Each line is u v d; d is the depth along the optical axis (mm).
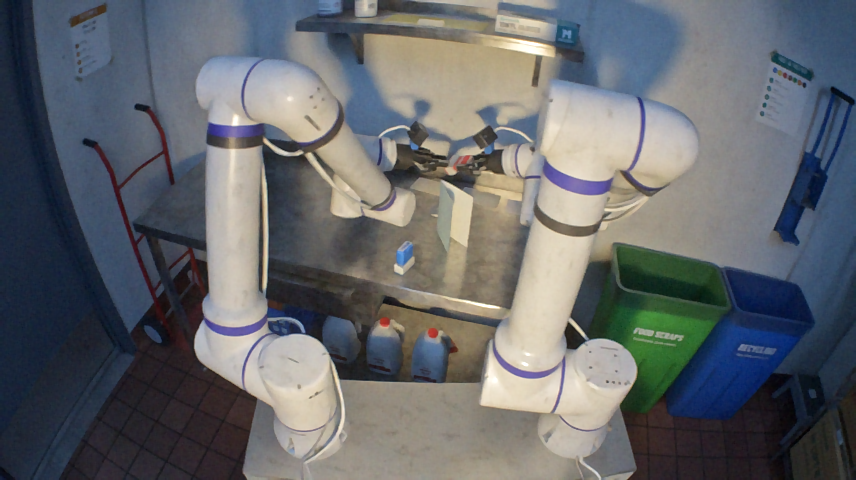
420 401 1193
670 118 593
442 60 1489
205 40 1612
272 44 1576
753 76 1192
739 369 1615
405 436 1104
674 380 1759
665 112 598
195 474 1556
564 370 958
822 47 1003
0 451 1026
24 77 1055
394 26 1205
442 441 1098
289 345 959
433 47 1467
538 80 1449
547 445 1083
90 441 1533
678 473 1655
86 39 1283
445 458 1059
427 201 1601
